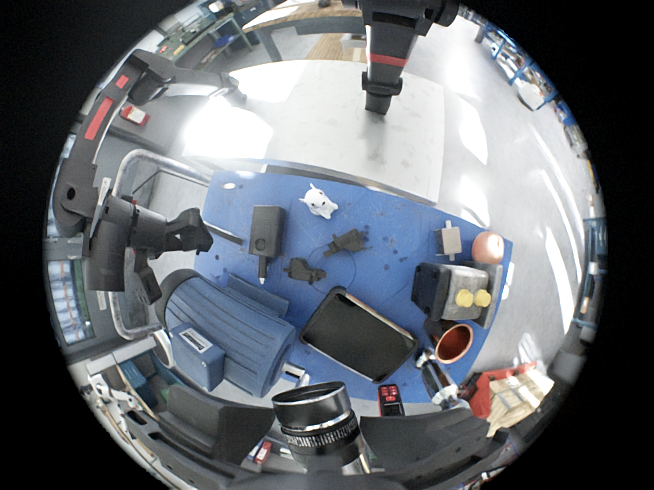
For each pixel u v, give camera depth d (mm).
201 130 407
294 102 355
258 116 372
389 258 334
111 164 687
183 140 1341
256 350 215
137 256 141
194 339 188
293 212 360
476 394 731
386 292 336
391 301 335
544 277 778
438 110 297
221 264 393
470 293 188
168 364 1173
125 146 780
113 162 705
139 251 145
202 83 192
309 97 349
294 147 358
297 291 364
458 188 964
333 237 333
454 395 160
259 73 372
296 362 371
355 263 344
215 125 397
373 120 328
